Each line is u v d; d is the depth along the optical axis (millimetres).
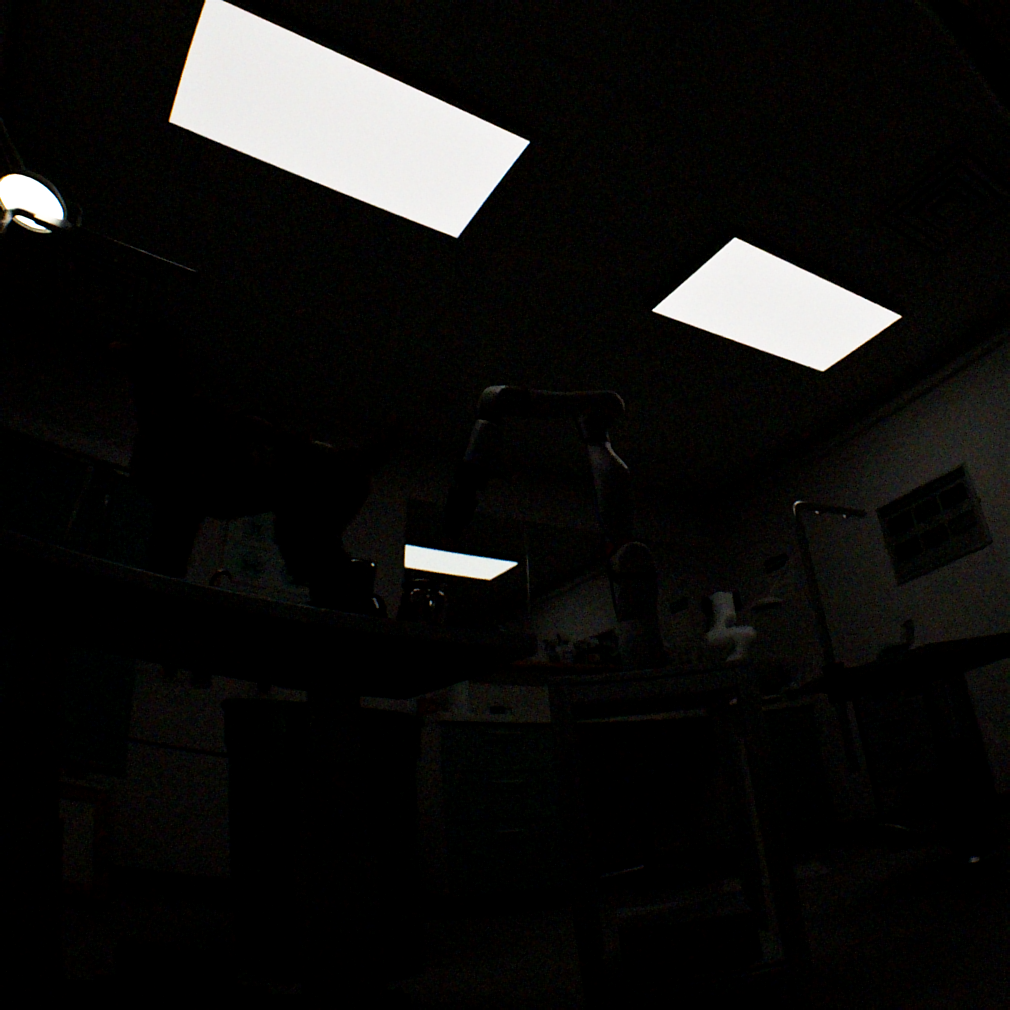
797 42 2308
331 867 862
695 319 3302
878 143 2701
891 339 3789
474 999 1034
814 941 1333
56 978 435
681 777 3463
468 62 2171
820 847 3071
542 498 4196
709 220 2882
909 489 3867
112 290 2613
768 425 4319
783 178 2766
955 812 1864
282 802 1301
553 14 2099
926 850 2274
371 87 2125
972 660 2141
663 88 2371
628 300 3189
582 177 2610
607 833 2992
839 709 1948
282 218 2507
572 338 3339
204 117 2066
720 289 3162
